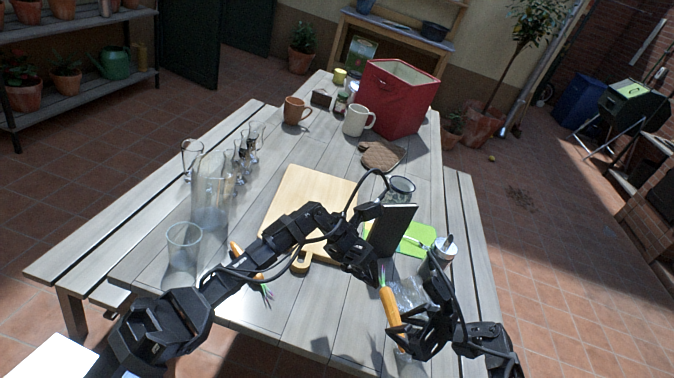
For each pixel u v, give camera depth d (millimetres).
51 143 2139
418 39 3634
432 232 1212
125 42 2865
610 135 5267
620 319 2318
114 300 1036
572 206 3468
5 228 1617
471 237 1787
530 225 2953
